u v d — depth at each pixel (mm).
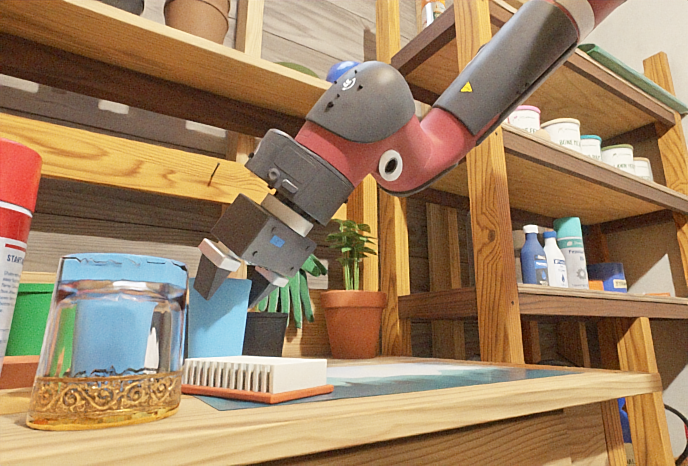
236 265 398
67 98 814
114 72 749
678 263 1369
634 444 935
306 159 410
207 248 386
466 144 537
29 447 178
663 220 1362
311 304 886
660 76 1425
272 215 404
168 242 859
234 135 924
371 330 765
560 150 915
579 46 1121
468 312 773
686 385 1311
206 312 411
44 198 760
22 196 338
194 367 329
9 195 328
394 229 999
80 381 211
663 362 1369
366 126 408
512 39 518
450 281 1153
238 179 856
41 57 692
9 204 329
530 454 374
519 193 1201
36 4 615
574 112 1359
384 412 261
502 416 315
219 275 393
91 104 834
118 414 213
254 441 215
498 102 522
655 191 1160
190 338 412
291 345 843
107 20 646
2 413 255
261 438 217
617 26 1641
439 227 1218
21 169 339
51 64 698
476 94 522
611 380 407
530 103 1306
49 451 172
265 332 698
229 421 226
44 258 741
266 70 774
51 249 749
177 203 885
